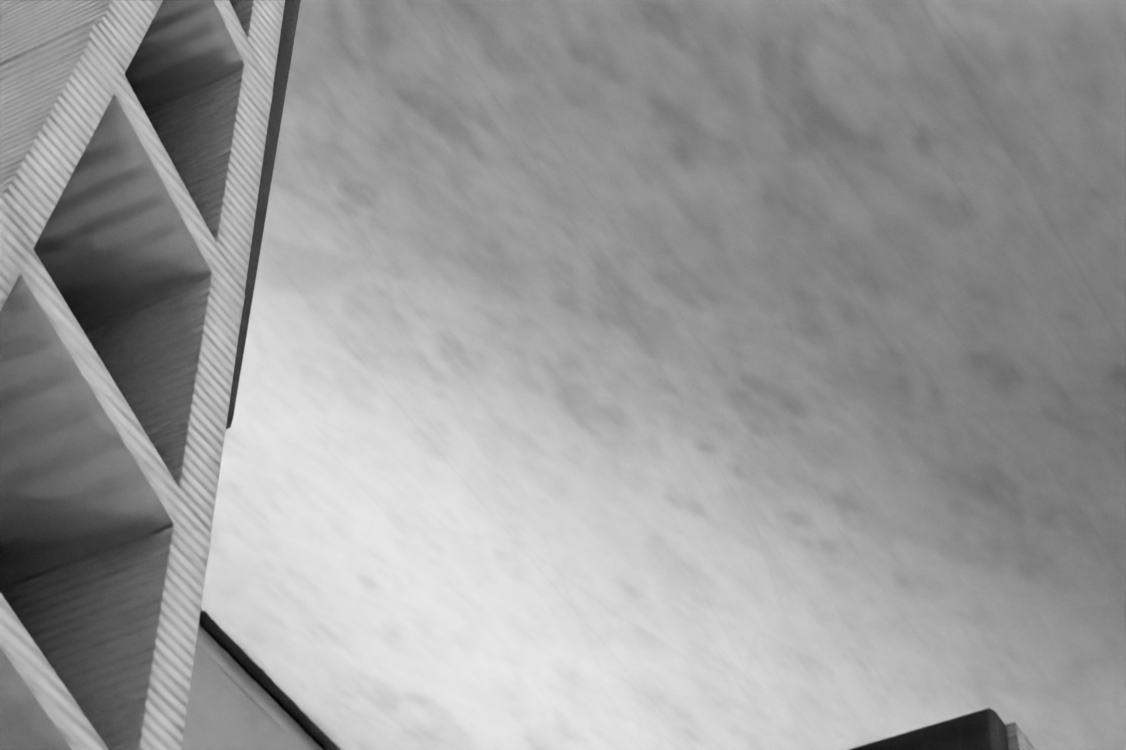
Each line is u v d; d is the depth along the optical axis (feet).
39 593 0.236
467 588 1.083
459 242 0.894
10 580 0.239
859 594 0.978
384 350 0.964
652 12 0.770
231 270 0.260
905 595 0.967
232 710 1.186
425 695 1.174
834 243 0.823
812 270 0.837
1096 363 0.823
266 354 0.996
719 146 0.806
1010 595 0.942
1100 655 0.952
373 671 1.174
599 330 0.905
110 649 0.225
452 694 1.164
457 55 0.817
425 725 1.198
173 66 0.283
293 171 0.897
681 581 1.017
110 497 0.233
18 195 0.230
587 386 0.935
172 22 0.282
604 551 1.020
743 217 0.829
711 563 0.999
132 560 0.232
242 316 0.266
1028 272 0.800
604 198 0.847
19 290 0.226
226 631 1.196
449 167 0.863
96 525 0.234
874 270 0.826
